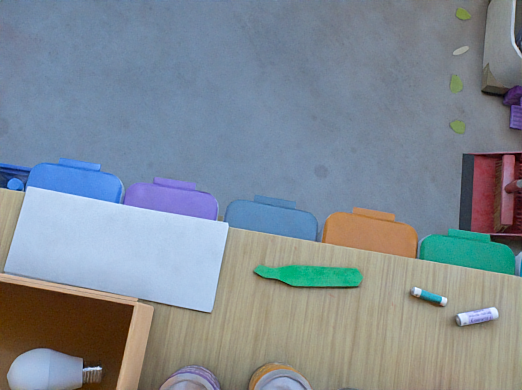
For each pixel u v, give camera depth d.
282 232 1.180
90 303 0.691
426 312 0.703
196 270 0.703
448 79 1.809
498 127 1.779
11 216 0.715
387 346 0.693
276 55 1.812
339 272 0.705
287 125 1.763
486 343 0.696
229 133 1.753
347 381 0.683
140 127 1.750
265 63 1.805
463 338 0.697
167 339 0.688
